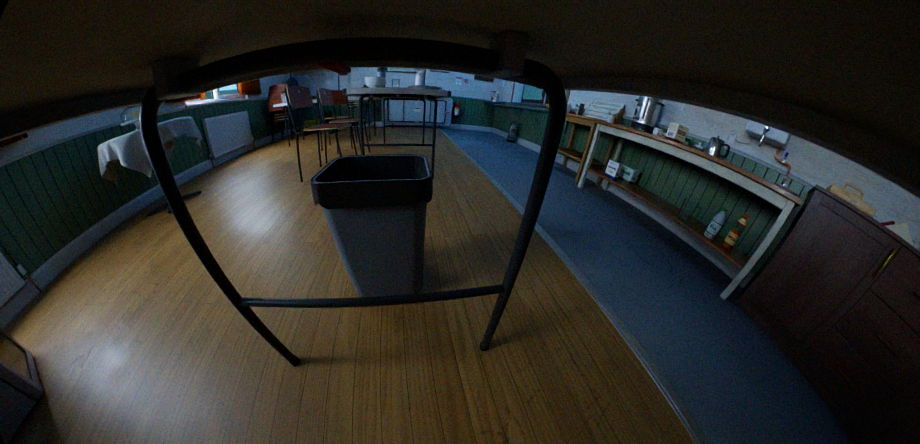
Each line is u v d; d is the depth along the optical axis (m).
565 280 0.878
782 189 0.416
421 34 0.192
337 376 0.446
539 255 1.021
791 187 0.485
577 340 0.619
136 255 0.463
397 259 0.613
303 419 0.326
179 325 0.360
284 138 3.511
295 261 0.779
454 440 0.360
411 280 0.683
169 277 0.481
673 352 0.536
